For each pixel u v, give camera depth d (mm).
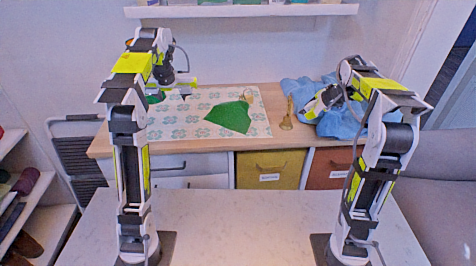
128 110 520
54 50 1046
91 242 705
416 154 1282
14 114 1199
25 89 1145
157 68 712
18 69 1084
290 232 731
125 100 473
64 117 1229
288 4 961
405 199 1289
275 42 1099
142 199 577
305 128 937
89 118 1236
